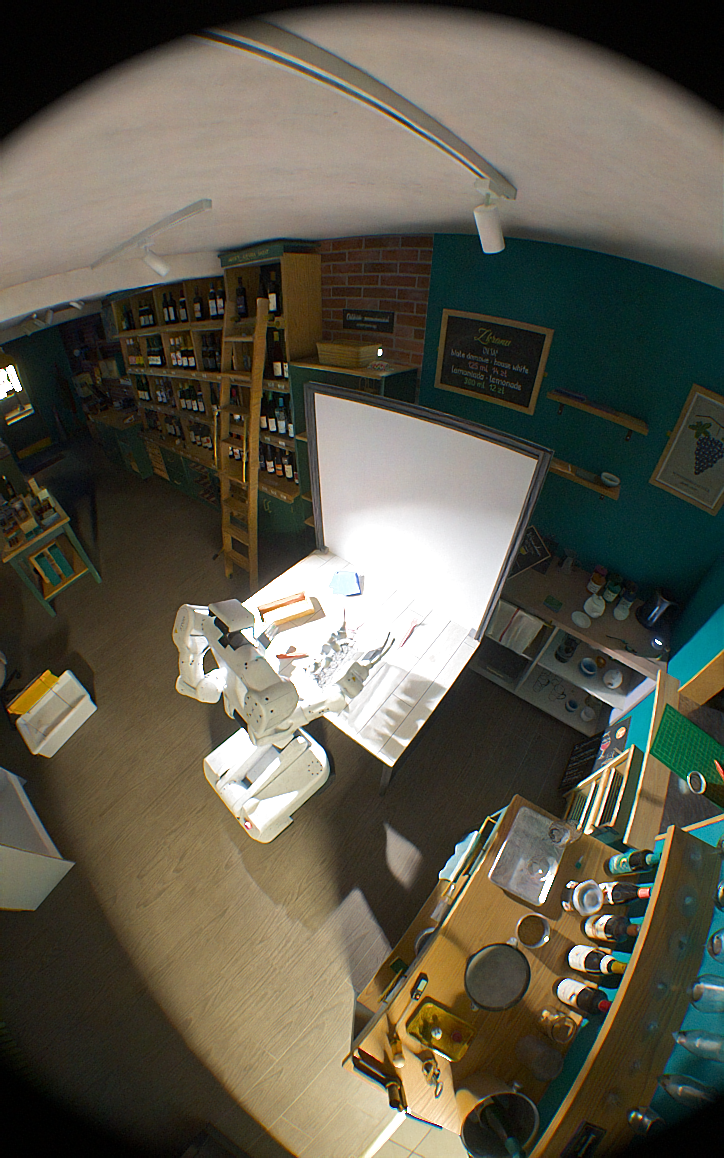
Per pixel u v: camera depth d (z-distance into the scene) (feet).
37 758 5.993
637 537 5.615
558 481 6.017
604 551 6.210
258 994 3.845
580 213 2.078
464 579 5.671
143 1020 3.150
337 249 5.310
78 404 19.712
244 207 2.675
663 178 0.991
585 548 6.443
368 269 5.333
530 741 7.248
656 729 3.953
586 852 3.306
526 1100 1.325
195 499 12.761
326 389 4.869
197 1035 3.183
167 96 0.608
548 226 2.785
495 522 4.682
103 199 1.507
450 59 0.536
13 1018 2.352
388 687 5.475
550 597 5.988
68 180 1.019
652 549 5.537
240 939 4.449
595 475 5.481
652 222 1.687
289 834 5.820
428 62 0.568
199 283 6.946
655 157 0.828
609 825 3.549
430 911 4.630
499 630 6.490
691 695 4.211
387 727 5.023
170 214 2.398
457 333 5.349
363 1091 2.832
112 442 13.988
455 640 6.146
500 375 5.425
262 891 5.069
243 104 0.810
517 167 1.477
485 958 2.346
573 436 5.347
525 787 6.551
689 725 3.951
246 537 8.856
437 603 6.429
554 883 3.101
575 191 1.631
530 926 2.796
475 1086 1.565
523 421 5.737
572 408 5.066
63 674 6.953
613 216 1.884
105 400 16.738
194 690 3.881
